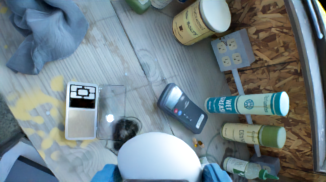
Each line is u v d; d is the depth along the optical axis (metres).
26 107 0.318
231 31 0.516
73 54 0.361
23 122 0.316
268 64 0.479
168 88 0.455
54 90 0.345
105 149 0.404
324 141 0.488
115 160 0.417
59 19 0.304
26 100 0.318
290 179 0.598
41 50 0.297
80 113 0.356
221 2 0.407
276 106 0.369
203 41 0.558
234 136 0.562
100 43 0.390
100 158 0.398
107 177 0.125
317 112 0.421
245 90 0.588
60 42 0.310
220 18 0.405
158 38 0.469
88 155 0.384
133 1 0.397
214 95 0.591
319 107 0.433
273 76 0.485
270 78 0.496
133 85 0.436
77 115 0.353
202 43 0.556
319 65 0.437
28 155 0.952
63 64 0.352
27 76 0.317
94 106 0.372
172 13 0.491
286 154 0.576
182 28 0.452
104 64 0.397
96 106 0.374
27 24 0.261
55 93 0.346
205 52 0.564
